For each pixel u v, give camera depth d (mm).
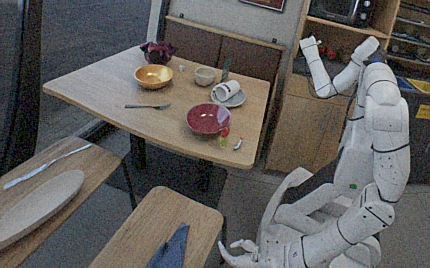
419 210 1051
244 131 793
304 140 1205
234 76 1243
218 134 732
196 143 651
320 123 1198
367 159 578
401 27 1736
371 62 629
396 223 951
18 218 427
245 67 1669
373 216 349
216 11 1707
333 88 889
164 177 952
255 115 922
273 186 1151
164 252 420
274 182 1186
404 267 732
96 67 829
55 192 468
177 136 650
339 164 615
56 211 428
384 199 357
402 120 396
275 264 384
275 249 419
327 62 1426
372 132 413
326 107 1183
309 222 641
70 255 582
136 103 729
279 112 1299
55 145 581
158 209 520
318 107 1189
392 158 379
